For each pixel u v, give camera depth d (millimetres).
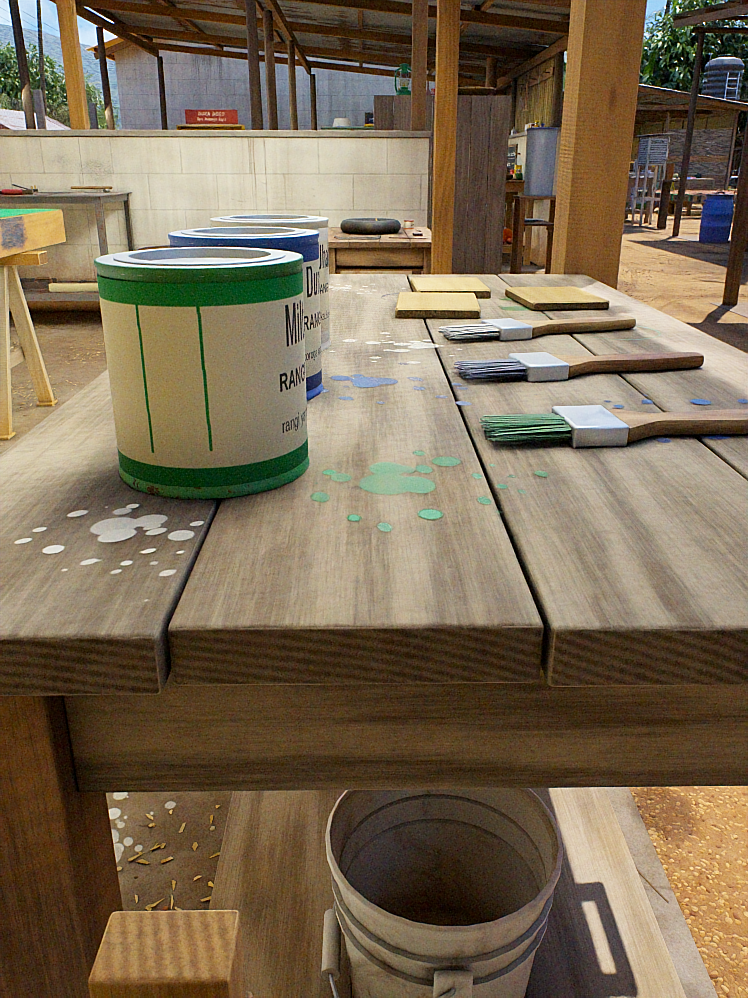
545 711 393
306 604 341
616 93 1300
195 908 1169
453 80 3751
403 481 471
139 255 463
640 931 900
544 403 631
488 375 687
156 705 387
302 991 834
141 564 374
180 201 5681
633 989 837
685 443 540
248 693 386
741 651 328
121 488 462
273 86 7766
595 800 1086
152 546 392
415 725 394
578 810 1070
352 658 330
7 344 3159
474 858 889
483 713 392
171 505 439
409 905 914
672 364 729
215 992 234
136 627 323
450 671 333
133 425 444
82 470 489
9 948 419
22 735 372
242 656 329
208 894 1191
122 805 1356
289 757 400
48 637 318
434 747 399
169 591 351
